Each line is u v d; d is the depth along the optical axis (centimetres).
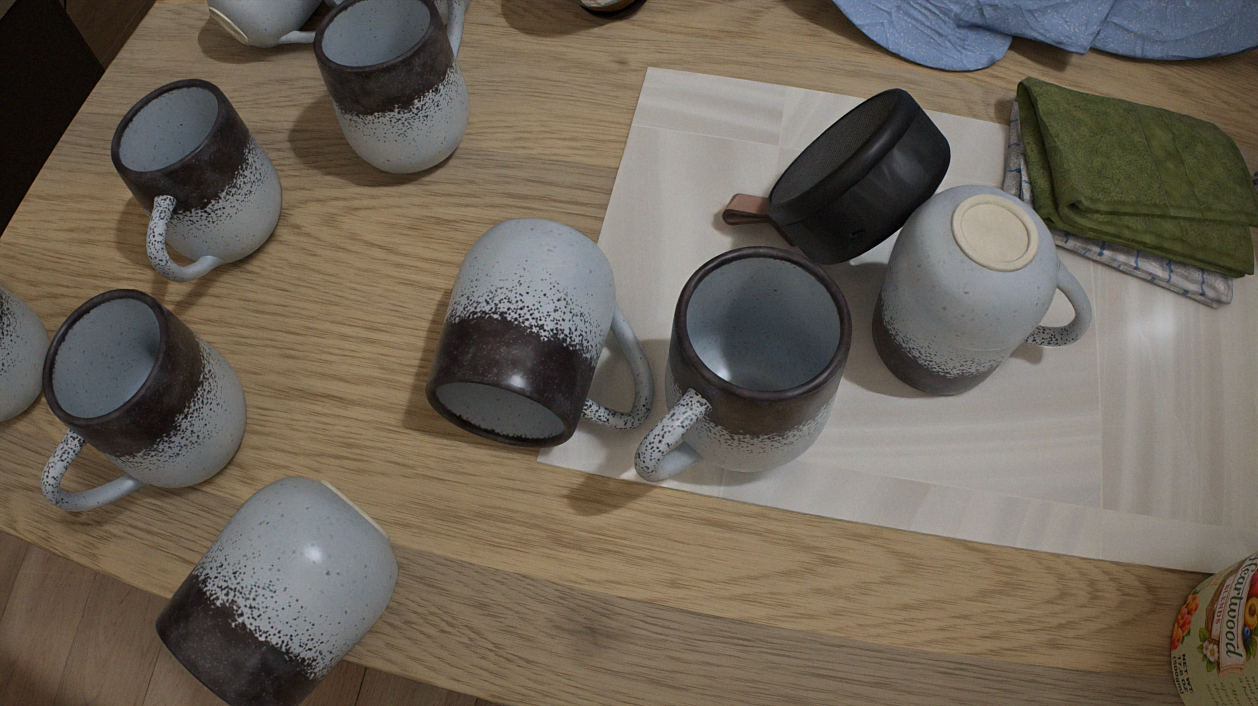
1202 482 40.1
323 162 54.0
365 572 34.9
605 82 55.9
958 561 39.7
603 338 41.6
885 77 55.1
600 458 43.0
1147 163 46.8
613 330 44.7
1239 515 39.0
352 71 43.3
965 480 41.3
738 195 48.8
